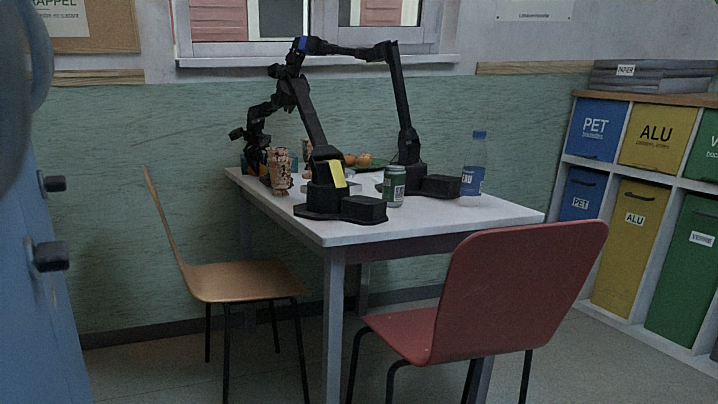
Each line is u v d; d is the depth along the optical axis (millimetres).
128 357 2484
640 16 2594
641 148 2386
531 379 2280
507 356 2452
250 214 2369
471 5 2330
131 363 2436
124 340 2583
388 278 2879
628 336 2607
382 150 2524
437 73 2428
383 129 2477
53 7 1892
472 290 1274
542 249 1248
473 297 1291
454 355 1418
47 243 445
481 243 1182
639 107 2360
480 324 1362
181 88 2145
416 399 2160
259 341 2605
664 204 2369
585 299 2885
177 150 2252
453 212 1652
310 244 1680
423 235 1531
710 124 2108
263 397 2186
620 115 2449
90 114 2093
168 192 2322
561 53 2563
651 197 2417
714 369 2267
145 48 2044
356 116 2410
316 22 2236
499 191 2828
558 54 2561
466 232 1632
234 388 2246
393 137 2510
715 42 2383
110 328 2539
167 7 2002
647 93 2385
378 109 2425
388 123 2470
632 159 2435
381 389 2227
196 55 2161
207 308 2293
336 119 2390
